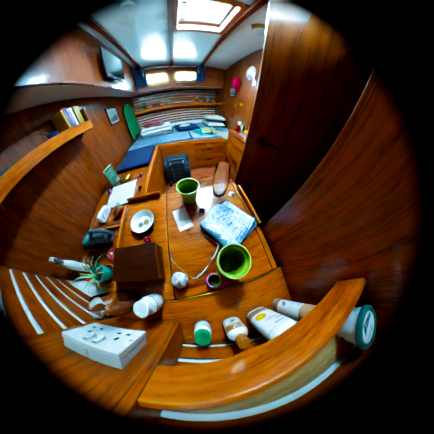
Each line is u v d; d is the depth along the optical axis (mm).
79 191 522
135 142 1540
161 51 457
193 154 1644
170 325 174
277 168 484
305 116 229
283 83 168
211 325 197
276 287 246
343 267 87
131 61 464
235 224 361
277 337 66
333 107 136
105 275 351
